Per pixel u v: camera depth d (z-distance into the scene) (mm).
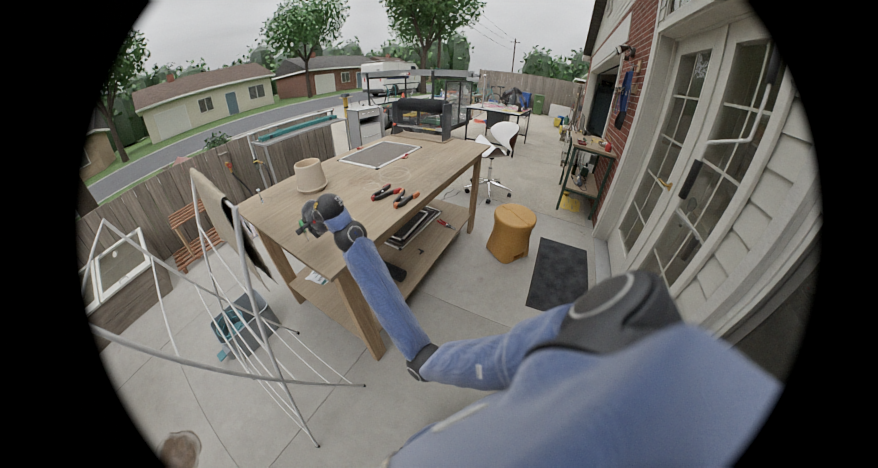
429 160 1462
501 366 310
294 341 1229
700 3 512
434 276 1788
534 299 1619
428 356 578
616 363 95
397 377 1139
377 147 1680
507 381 297
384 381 1113
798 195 206
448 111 1709
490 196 2882
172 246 1591
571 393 94
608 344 147
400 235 1814
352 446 804
